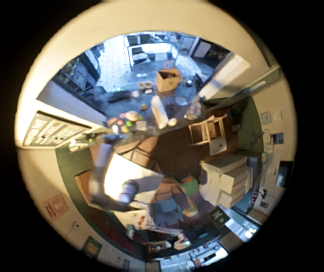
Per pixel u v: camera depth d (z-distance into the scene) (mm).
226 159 1465
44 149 423
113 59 2028
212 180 1363
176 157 1820
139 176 795
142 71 2018
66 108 287
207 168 1510
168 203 1254
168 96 946
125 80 1944
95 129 745
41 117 140
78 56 775
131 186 682
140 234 1083
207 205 1711
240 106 1551
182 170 1796
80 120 444
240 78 399
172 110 913
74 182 823
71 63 704
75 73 871
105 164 272
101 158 279
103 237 498
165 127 899
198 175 1809
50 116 198
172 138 1861
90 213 735
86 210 704
